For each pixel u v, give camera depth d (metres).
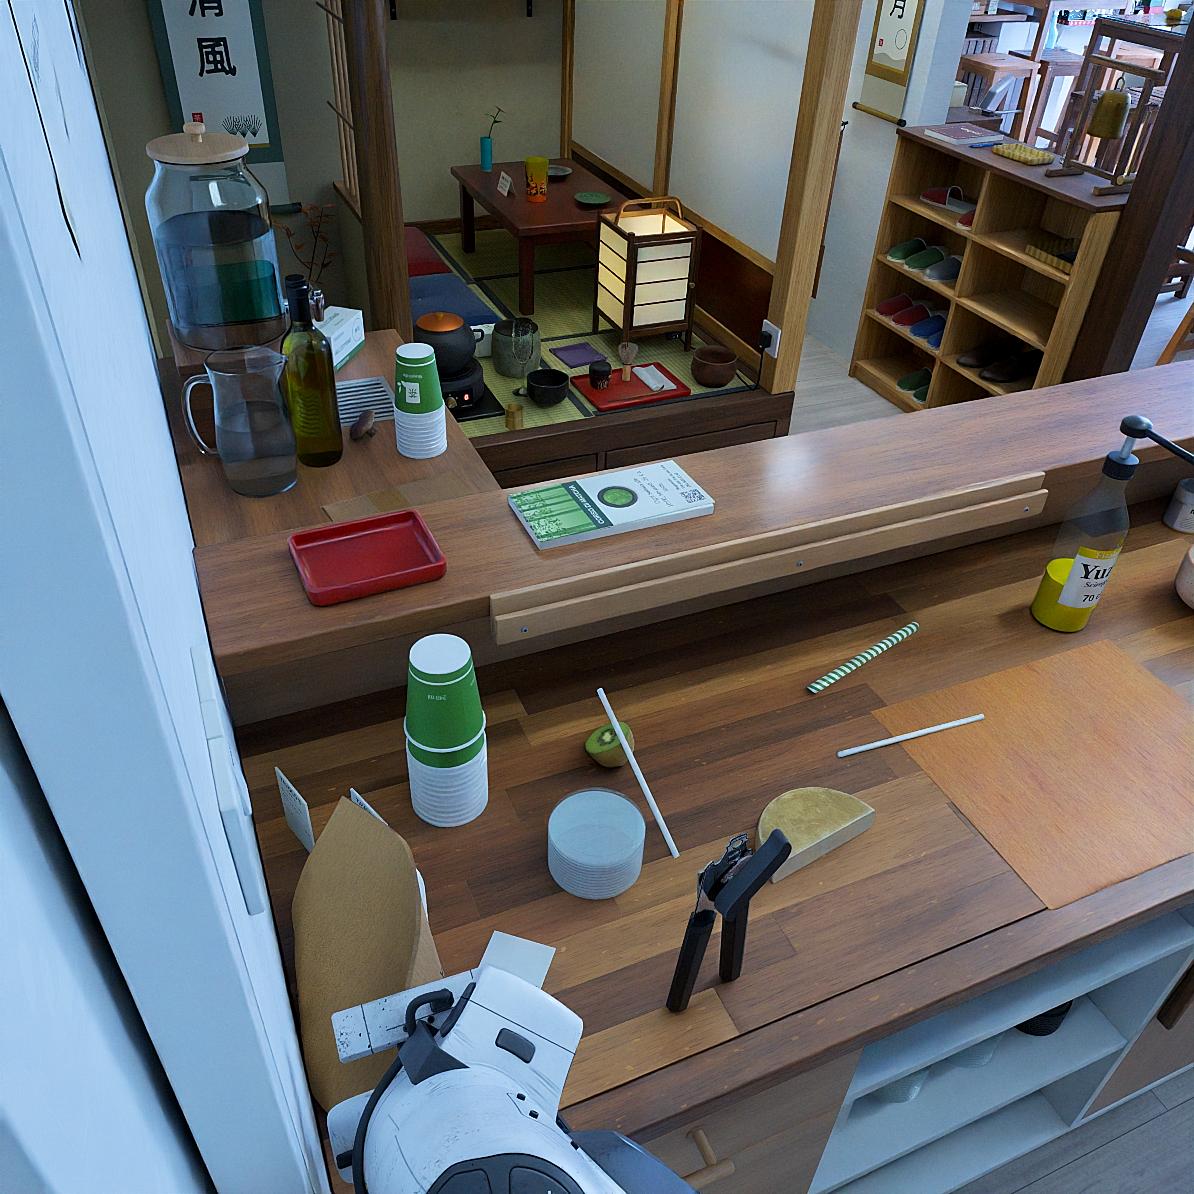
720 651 1.271
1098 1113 1.630
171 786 0.285
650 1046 0.859
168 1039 0.349
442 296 3.289
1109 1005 1.465
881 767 1.125
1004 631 1.326
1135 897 0.999
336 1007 0.823
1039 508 1.261
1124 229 2.856
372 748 1.117
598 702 1.189
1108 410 1.392
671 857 1.016
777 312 2.841
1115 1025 1.462
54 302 0.236
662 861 1.012
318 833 1.022
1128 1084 1.606
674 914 0.963
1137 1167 1.664
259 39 2.306
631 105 3.403
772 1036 0.870
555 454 2.771
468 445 1.658
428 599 1.001
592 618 1.059
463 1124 0.405
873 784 1.104
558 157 4.016
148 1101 0.352
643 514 1.115
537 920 0.952
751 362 3.117
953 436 1.314
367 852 0.879
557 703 1.185
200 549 1.052
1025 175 3.041
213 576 1.017
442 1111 0.428
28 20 0.382
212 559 1.039
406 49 3.575
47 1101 0.231
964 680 1.246
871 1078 1.123
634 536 1.103
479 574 1.037
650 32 3.183
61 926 0.284
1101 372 3.031
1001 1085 1.388
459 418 2.755
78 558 0.235
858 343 3.928
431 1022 0.560
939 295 3.859
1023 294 3.450
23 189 0.225
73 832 0.280
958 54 3.409
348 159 2.420
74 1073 0.260
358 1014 0.557
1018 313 3.311
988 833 1.055
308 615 0.974
